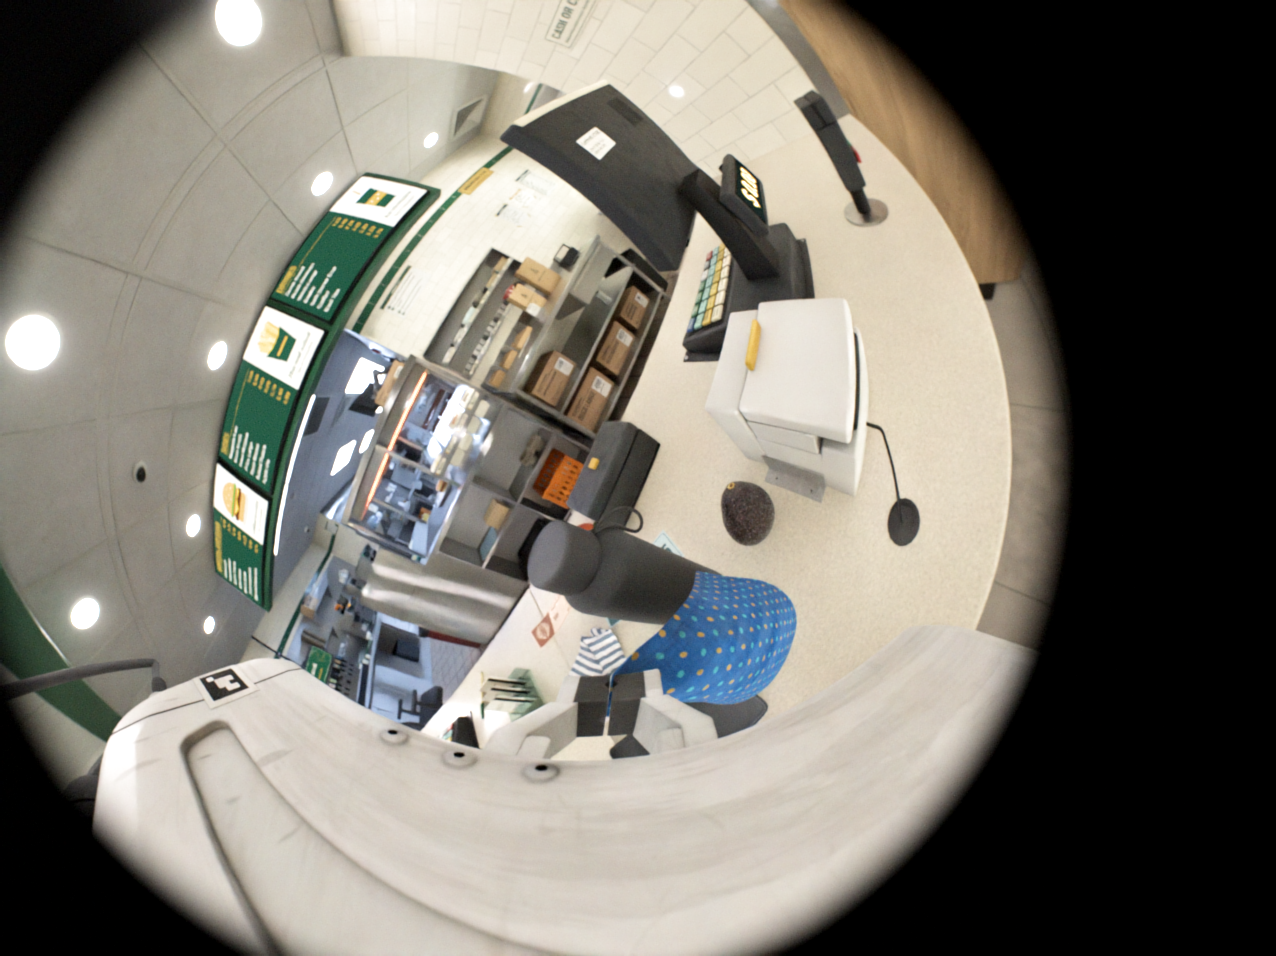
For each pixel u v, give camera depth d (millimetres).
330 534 5535
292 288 1219
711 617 100
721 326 352
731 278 339
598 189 206
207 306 651
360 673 2747
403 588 1937
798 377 150
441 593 2012
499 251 2150
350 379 4139
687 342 462
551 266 2426
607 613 201
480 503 2236
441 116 1051
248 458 1357
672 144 201
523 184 2164
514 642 609
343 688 2304
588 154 178
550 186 2222
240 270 764
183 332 546
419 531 2365
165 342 433
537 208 2279
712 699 83
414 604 1984
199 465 1074
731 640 87
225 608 1553
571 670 402
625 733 53
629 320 2134
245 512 1402
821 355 123
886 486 83
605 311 2051
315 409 3189
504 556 2372
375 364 5176
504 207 2210
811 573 158
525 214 2273
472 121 1411
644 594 198
